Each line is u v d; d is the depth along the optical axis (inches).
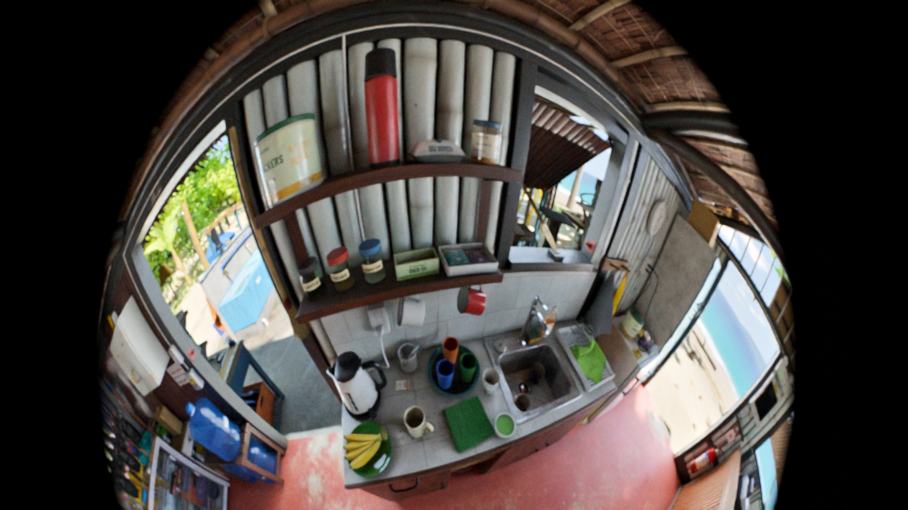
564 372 37.80
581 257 34.74
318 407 67.26
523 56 8.99
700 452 34.57
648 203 24.81
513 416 32.55
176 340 14.51
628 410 68.35
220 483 37.22
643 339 42.66
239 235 75.33
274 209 10.96
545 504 52.00
